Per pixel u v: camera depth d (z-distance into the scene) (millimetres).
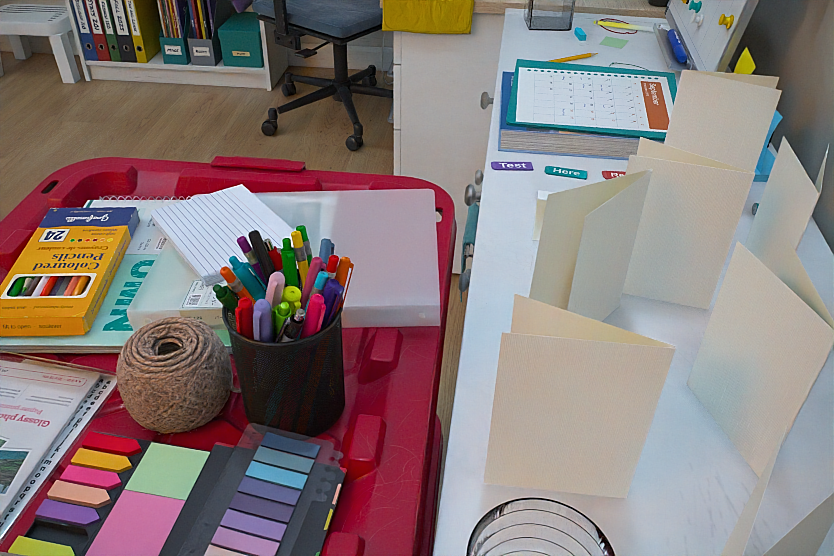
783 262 529
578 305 612
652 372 440
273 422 551
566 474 509
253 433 530
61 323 613
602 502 516
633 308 690
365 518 482
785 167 647
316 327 492
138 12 2792
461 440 559
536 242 776
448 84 1615
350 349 630
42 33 2847
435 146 1713
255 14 2950
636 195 599
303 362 499
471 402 590
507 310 685
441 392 1608
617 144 923
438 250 729
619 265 643
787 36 1077
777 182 663
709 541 491
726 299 542
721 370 560
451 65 1587
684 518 506
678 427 573
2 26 2848
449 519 502
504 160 922
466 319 673
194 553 452
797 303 469
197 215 726
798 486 529
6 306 621
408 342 620
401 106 1660
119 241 700
